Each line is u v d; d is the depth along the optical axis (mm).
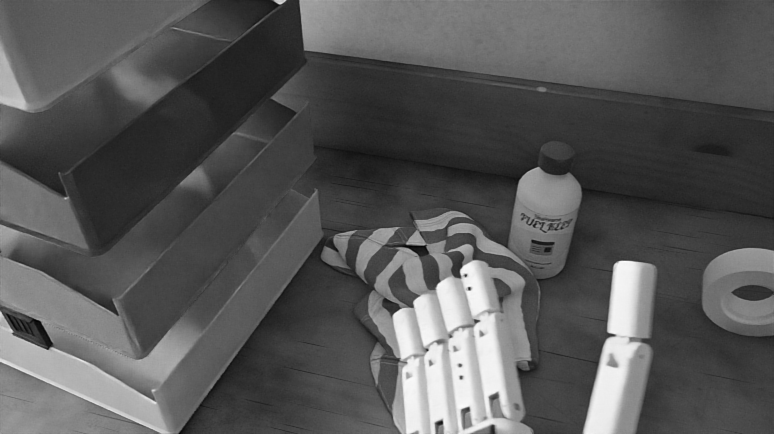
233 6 548
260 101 501
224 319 540
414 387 362
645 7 628
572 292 632
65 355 501
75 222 367
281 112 601
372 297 616
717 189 703
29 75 307
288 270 630
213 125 453
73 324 457
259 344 587
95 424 529
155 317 450
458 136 744
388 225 703
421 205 727
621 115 676
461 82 698
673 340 590
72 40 324
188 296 481
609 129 690
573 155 569
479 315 342
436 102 722
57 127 476
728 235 691
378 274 614
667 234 692
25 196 371
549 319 608
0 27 289
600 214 716
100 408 539
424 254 671
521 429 298
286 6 499
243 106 481
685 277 647
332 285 639
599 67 679
